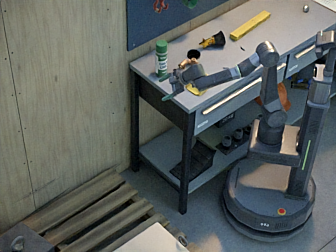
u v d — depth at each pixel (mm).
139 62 3904
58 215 4060
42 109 3645
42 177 3970
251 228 4085
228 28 4155
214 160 4366
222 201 4249
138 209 4109
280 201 4053
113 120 4130
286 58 4052
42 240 3696
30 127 3659
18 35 3239
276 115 3680
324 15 4281
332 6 4346
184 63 3851
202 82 3428
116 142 4280
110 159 4339
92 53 3666
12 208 3941
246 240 4153
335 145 4740
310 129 3668
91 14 3495
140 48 3920
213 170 4305
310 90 3542
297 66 4206
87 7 3447
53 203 4123
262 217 3970
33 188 3970
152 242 3557
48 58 3462
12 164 3728
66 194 4227
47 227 3996
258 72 3923
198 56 3933
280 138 3816
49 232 3971
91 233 3975
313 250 4113
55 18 3340
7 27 3165
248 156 3840
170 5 3863
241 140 4478
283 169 4234
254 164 4257
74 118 3869
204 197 4382
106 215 4259
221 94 3781
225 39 4077
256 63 3410
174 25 3991
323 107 3541
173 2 3866
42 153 3849
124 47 3819
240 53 3987
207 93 3733
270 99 3602
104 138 4170
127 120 4229
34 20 3254
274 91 3575
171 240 3569
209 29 4142
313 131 3674
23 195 3944
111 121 4122
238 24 4187
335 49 3344
